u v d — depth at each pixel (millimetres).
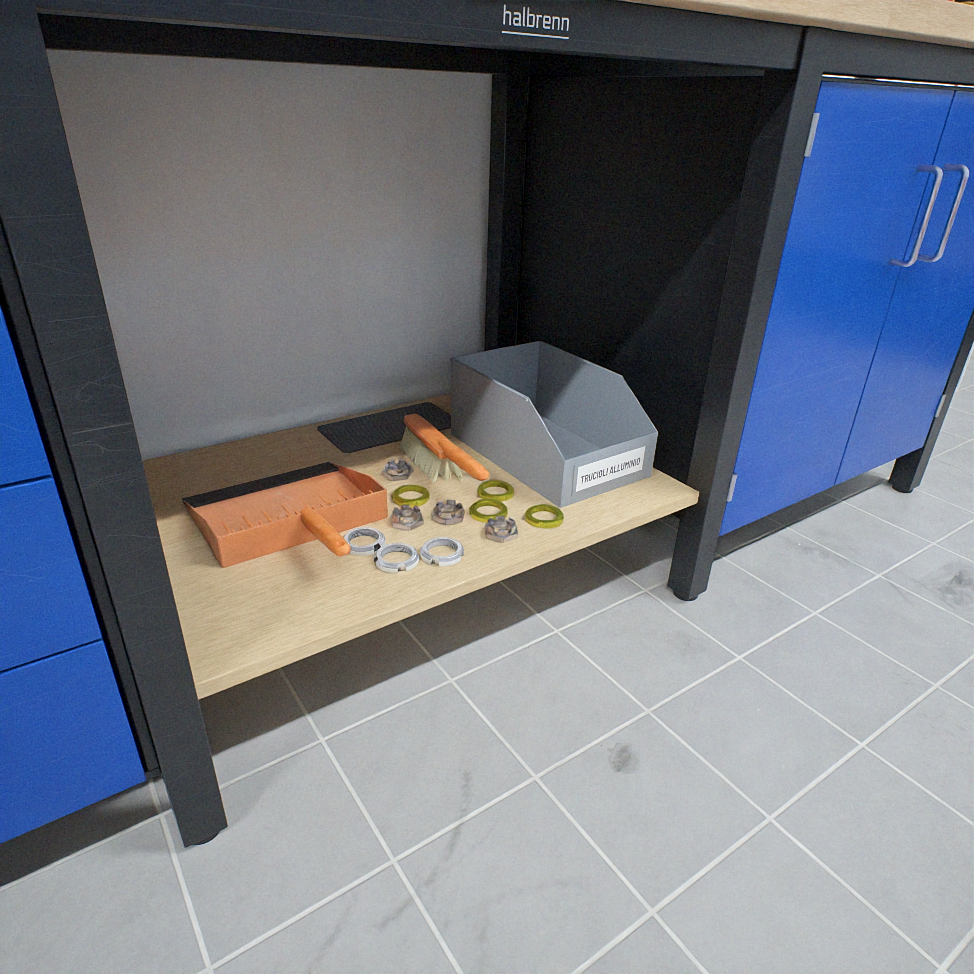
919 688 1077
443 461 1152
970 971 723
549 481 1091
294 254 1268
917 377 1391
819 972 718
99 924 739
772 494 1252
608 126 1173
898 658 1135
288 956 717
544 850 826
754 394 1085
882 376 1304
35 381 540
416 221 1376
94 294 521
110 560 612
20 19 436
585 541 1025
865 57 910
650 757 948
